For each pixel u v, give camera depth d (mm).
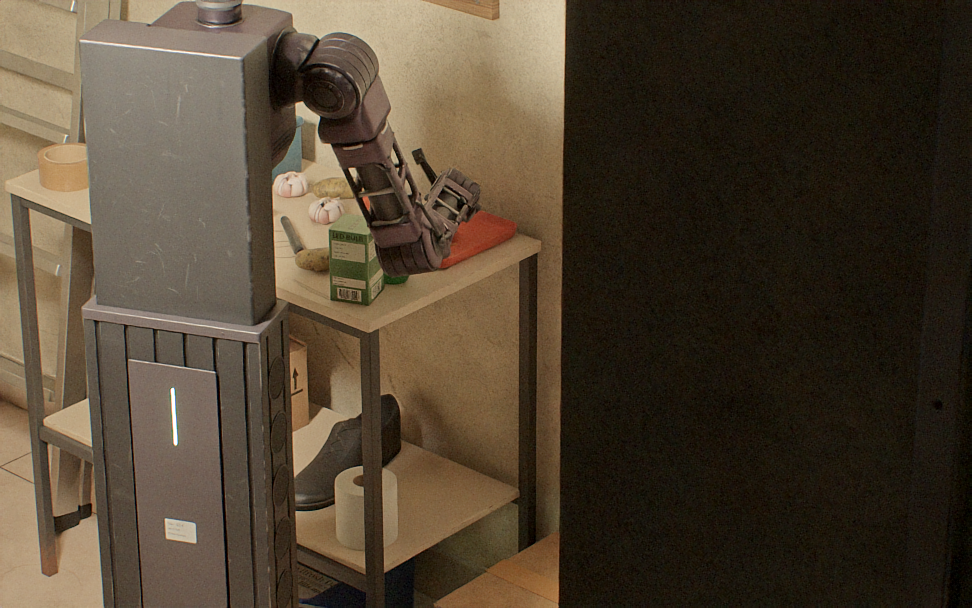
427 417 4683
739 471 1399
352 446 4524
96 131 3616
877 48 1255
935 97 1242
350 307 4118
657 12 1337
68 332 4898
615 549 1479
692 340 1392
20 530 5039
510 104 4309
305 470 4514
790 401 1360
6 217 5324
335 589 4550
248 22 3704
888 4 1243
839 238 1306
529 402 4446
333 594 4550
